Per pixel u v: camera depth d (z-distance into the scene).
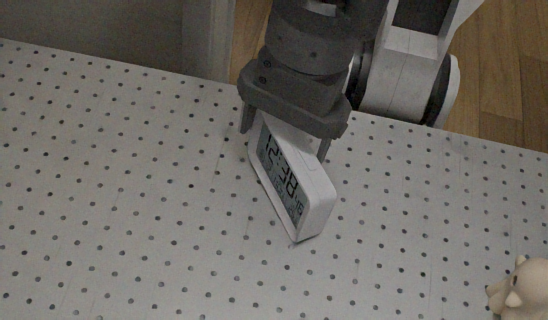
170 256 0.703
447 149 0.838
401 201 0.781
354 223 0.755
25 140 0.769
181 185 0.758
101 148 0.775
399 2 0.989
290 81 0.643
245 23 2.058
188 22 1.308
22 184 0.733
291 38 0.589
